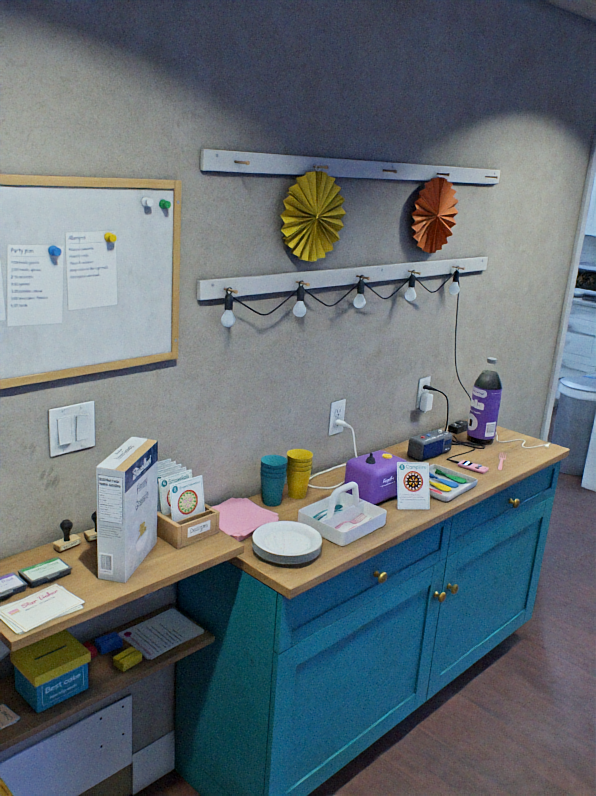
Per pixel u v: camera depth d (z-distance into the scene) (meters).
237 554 1.840
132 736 2.174
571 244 3.393
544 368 3.531
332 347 2.365
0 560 1.704
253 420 2.192
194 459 2.064
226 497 2.195
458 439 2.841
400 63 2.246
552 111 2.962
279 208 2.046
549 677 2.876
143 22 1.618
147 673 1.865
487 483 2.462
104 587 1.630
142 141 1.691
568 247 3.379
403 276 2.510
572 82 3.016
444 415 2.977
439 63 2.378
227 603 1.972
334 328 2.348
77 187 1.597
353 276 2.323
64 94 1.535
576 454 4.786
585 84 3.097
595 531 4.087
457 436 2.872
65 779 2.019
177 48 1.693
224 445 2.133
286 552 1.895
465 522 2.428
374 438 2.666
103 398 1.797
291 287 2.138
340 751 2.217
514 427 3.464
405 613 2.296
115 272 1.718
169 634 1.998
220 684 2.062
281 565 1.882
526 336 3.310
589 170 3.307
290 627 1.866
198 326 1.950
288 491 2.260
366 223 2.326
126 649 1.895
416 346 2.705
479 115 2.611
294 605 1.867
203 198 1.854
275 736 1.945
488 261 2.911
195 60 1.735
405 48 2.244
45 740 1.935
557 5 2.766
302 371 2.292
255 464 2.249
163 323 1.854
